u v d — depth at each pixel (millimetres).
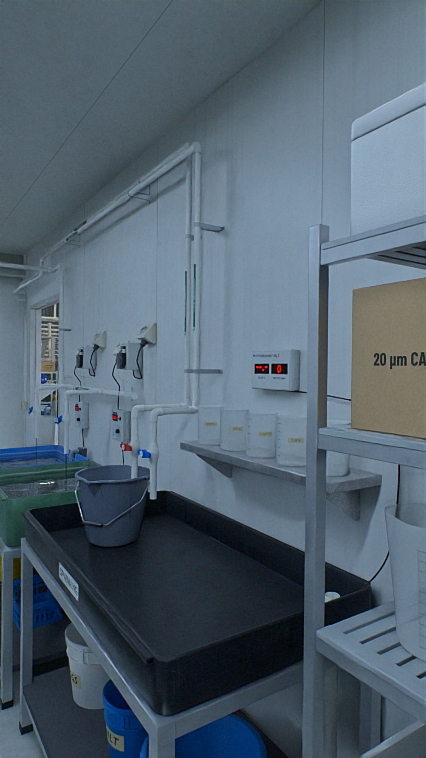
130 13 1652
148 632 1306
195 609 1433
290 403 1710
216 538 2005
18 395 5290
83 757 1658
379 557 1395
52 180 3143
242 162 1949
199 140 2226
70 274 3868
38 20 1690
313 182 1617
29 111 2294
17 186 3255
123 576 1654
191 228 2285
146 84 2065
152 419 1914
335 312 1536
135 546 1932
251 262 1899
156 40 1787
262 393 1841
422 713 777
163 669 1004
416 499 1296
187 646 1242
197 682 1039
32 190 3326
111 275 3132
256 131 1874
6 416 5228
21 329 5295
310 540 982
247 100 1922
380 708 1353
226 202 2043
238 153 1972
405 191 840
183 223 2349
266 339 1822
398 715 1342
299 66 1674
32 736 2016
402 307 857
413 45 1305
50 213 3823
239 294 1965
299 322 1673
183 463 2346
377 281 1402
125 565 1746
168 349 2476
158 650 1224
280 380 1685
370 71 1424
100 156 2777
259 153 1858
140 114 2311
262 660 1134
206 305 2174
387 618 1021
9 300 5224
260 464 1527
